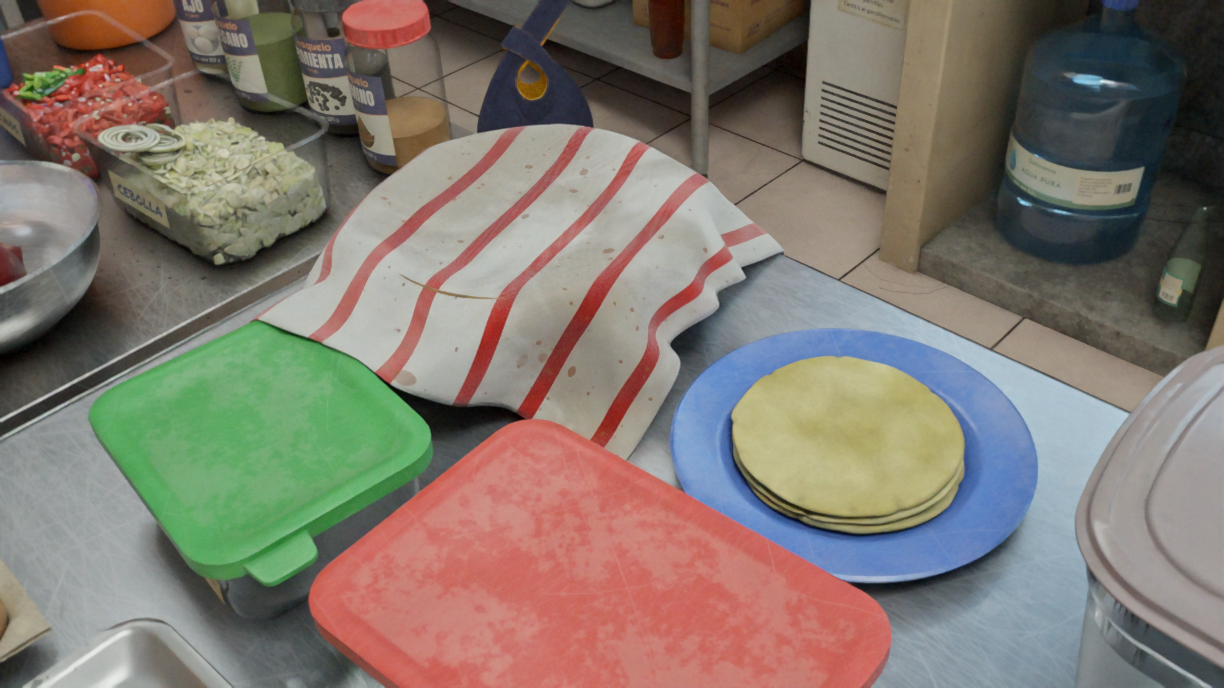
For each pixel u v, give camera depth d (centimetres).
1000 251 220.4
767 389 63.5
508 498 50.9
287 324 62.4
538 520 49.8
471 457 52.7
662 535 48.8
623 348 62.5
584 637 44.9
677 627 45.0
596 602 46.2
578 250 65.6
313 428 56.5
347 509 52.7
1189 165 236.9
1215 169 233.5
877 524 56.8
